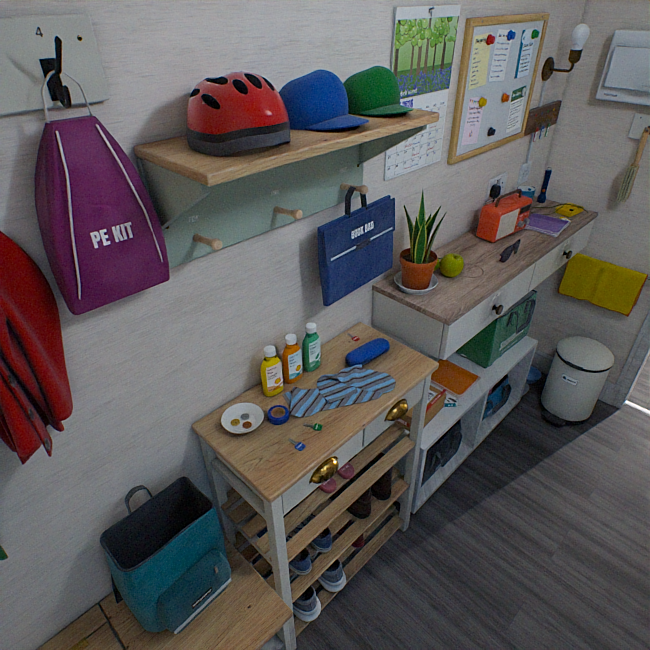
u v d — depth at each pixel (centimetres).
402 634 162.5
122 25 77.9
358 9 110.8
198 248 103.4
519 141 196.7
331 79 93.7
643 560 183.3
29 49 69.1
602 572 179.6
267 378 129.5
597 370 219.3
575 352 225.2
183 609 113.6
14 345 80.7
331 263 126.6
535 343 226.3
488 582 176.7
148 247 87.7
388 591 174.1
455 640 161.0
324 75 93.2
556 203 220.6
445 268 161.3
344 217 126.0
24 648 115.7
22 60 69.0
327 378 139.6
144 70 83.0
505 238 189.9
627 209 209.9
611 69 185.0
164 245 90.1
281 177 112.1
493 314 168.8
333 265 127.7
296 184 116.3
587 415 238.2
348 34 111.6
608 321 236.0
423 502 199.5
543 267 188.0
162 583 110.1
